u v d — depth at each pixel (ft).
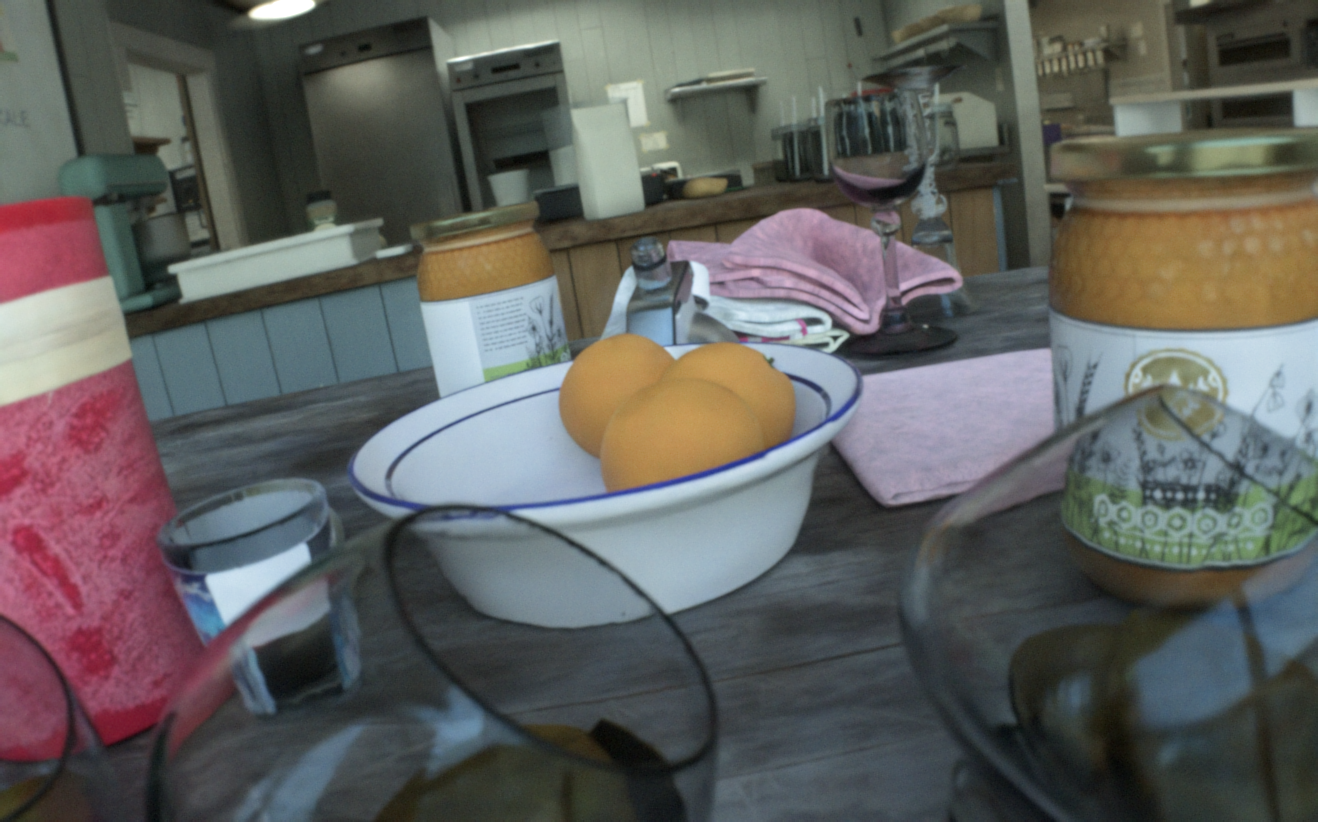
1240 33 16.395
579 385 1.083
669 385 0.869
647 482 0.830
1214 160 0.536
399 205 14.810
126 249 5.912
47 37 6.287
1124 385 0.623
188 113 13.999
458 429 1.135
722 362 0.975
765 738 0.634
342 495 1.366
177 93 16.338
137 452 0.765
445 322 1.496
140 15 11.552
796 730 0.637
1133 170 0.574
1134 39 24.861
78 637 0.694
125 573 0.731
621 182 6.039
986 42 12.572
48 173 6.212
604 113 5.992
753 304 1.742
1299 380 0.562
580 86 17.116
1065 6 28.400
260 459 1.678
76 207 0.706
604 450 0.870
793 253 2.028
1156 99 7.053
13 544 0.653
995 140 12.980
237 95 15.217
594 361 1.084
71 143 6.576
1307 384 0.564
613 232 5.877
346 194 14.669
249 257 5.967
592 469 1.182
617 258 6.024
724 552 0.828
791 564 0.904
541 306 1.528
